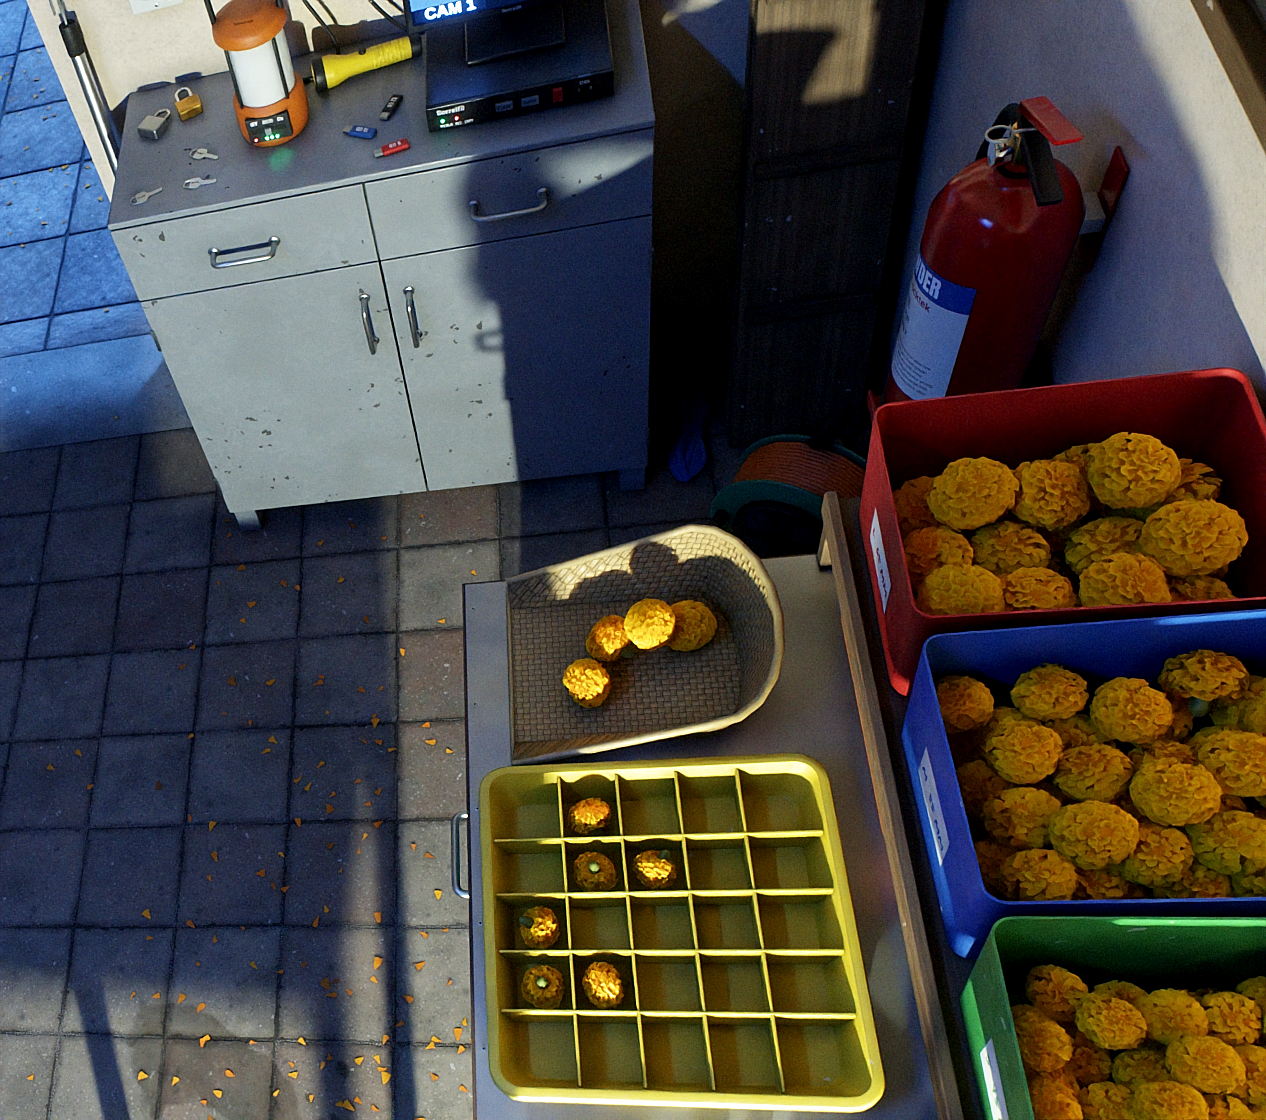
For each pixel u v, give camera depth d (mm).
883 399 1666
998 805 1033
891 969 1184
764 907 1244
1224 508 1051
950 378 1522
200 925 2311
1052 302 1440
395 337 2190
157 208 2016
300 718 2461
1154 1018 926
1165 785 974
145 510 2854
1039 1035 935
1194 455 1179
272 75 1906
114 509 2885
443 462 2446
